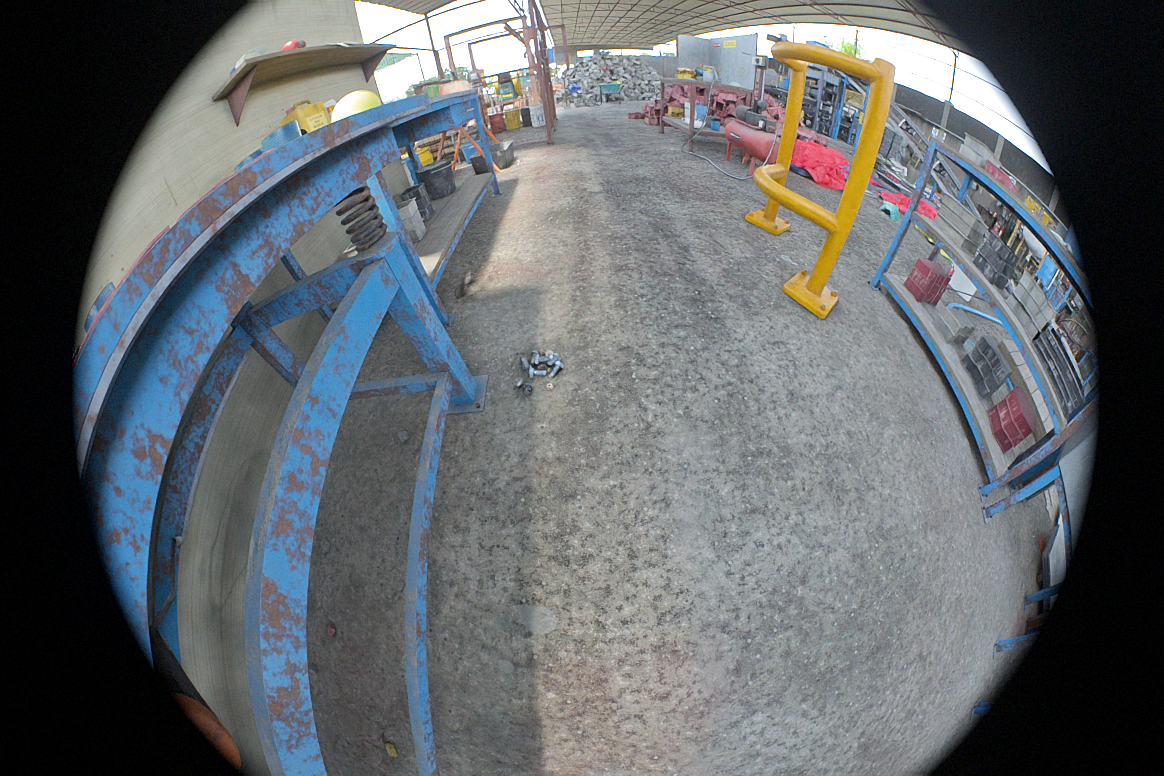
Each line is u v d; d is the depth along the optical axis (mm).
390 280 522
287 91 459
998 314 394
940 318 783
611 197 1743
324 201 311
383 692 446
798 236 1422
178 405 112
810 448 756
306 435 303
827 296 1069
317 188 288
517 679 506
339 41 549
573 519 729
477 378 995
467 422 910
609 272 1261
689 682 472
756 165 2269
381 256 486
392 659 511
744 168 2171
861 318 1030
